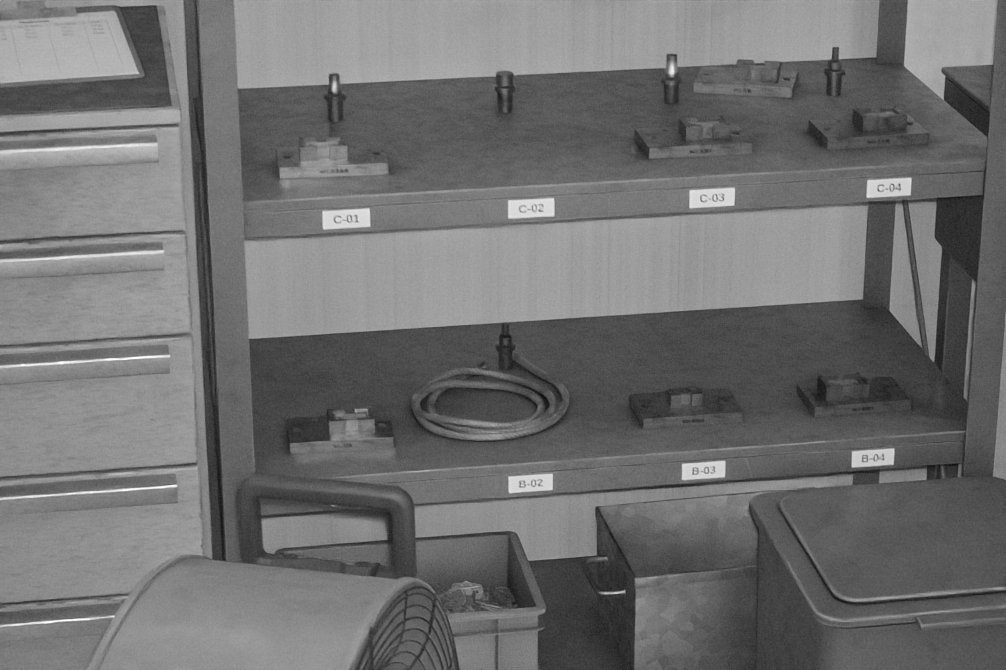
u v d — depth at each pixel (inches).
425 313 137.09
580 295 138.20
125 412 115.95
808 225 138.86
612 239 137.25
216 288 114.39
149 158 110.17
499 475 120.56
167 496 116.42
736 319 137.93
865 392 126.33
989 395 123.07
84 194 111.69
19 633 117.83
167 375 115.60
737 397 127.83
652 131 121.13
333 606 88.25
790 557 115.93
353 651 85.33
